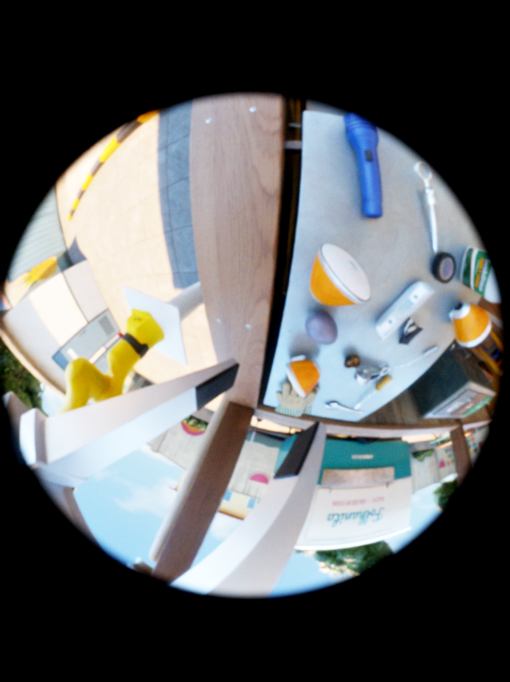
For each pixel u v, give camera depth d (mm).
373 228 113
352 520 756
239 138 58
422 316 149
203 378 65
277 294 545
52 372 1097
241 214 153
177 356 588
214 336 361
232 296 263
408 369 236
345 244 151
